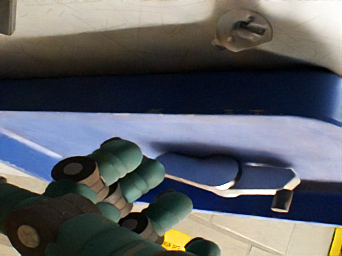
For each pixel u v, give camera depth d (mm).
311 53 265
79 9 280
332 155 382
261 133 374
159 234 199
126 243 123
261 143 394
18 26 318
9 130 546
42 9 290
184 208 201
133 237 126
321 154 385
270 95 274
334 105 264
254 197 507
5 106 381
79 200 138
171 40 288
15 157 557
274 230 1511
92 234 124
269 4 234
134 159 181
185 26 270
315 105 260
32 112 349
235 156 439
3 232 136
